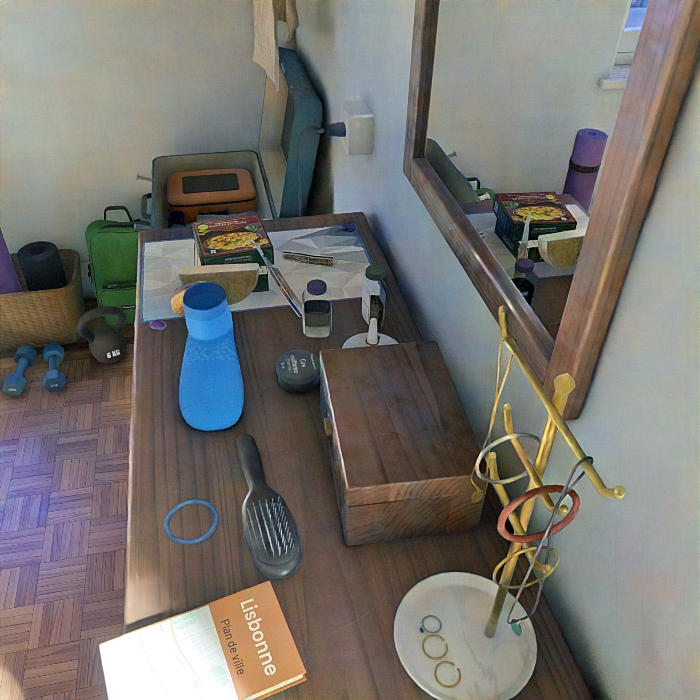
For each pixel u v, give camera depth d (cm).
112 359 241.0
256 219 131.4
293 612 77.7
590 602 73.9
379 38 128.6
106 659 71.3
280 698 70.4
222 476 92.6
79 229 256.0
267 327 117.8
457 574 80.1
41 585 176.4
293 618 77.1
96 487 200.9
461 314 102.8
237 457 95.2
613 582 68.6
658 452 58.7
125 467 206.9
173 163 239.1
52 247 238.0
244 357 111.6
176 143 243.3
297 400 104.2
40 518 192.2
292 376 103.5
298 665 71.2
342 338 115.9
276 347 113.8
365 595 79.5
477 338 97.5
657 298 56.2
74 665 160.7
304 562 82.7
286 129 229.1
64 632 166.8
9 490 199.4
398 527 83.6
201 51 225.8
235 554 83.3
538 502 83.9
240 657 71.7
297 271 131.3
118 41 218.7
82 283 268.4
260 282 124.4
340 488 84.4
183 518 87.2
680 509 56.6
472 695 70.3
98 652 163.2
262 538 81.7
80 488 200.5
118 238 241.0
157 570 81.4
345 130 143.2
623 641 68.1
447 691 70.6
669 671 61.0
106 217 255.2
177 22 218.8
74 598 173.8
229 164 243.6
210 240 125.1
